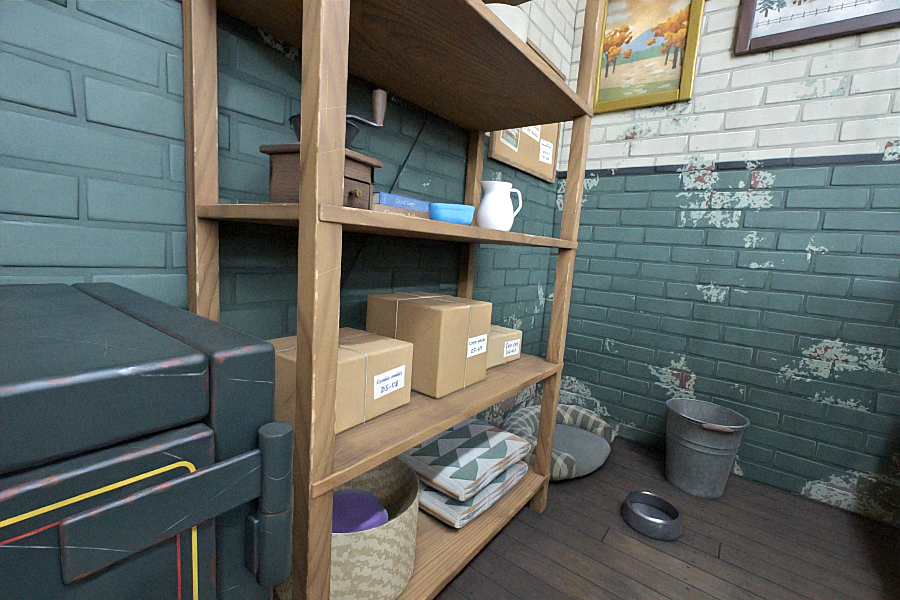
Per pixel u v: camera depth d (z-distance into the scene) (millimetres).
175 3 674
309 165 488
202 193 703
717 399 1638
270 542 343
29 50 553
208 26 674
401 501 977
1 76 535
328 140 484
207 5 669
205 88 684
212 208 661
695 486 1447
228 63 749
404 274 1206
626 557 1129
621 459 1679
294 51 844
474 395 908
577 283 1955
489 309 982
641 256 1773
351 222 524
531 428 1700
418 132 1167
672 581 1055
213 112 699
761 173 1503
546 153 1802
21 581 232
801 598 1030
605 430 1733
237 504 324
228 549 343
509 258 1707
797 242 1455
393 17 702
